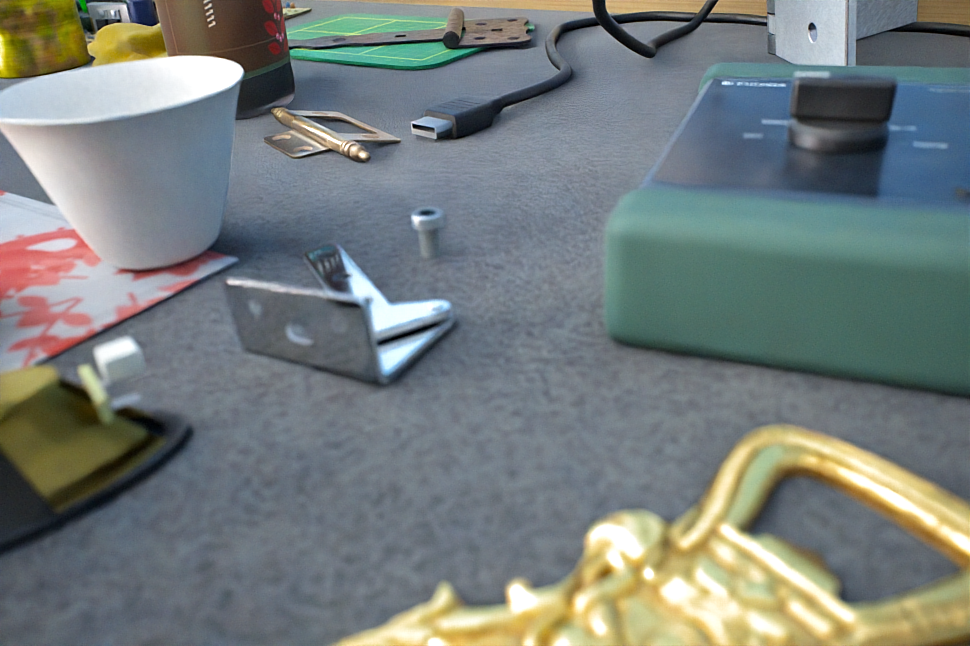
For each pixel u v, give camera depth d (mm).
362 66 500
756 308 184
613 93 409
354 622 137
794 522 150
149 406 197
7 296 252
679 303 191
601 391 190
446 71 474
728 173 208
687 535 145
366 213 294
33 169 238
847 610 128
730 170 210
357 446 178
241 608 142
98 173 229
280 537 156
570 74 440
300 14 684
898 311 172
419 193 308
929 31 474
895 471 155
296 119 382
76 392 177
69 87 270
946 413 175
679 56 467
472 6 670
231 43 392
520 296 232
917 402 179
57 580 150
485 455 173
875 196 189
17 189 343
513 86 434
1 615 144
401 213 292
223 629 138
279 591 144
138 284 253
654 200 194
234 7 386
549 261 251
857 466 157
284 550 153
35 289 255
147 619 141
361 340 190
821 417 176
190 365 212
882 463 157
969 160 205
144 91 279
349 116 405
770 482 156
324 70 497
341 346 195
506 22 565
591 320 218
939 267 166
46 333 229
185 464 177
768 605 131
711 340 192
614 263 193
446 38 507
